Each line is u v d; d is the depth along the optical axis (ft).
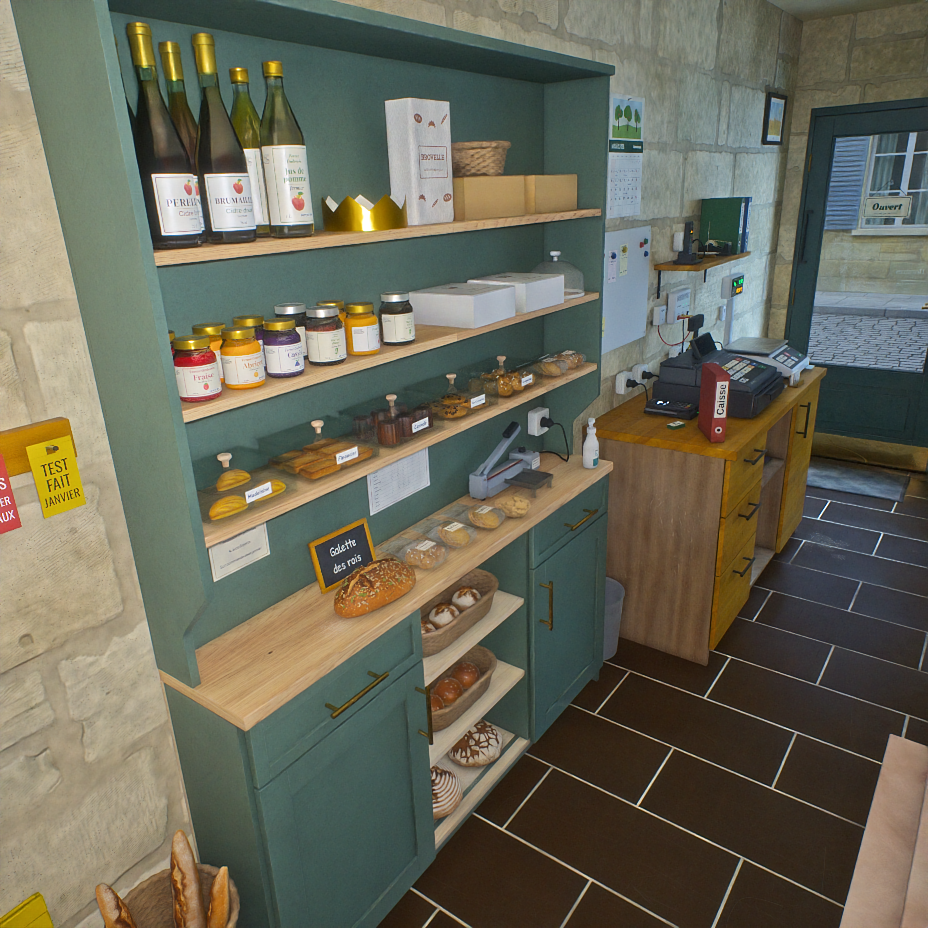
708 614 9.174
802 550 12.228
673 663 9.500
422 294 6.100
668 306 11.034
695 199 11.251
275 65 4.154
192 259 3.810
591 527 8.089
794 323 15.704
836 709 8.587
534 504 7.173
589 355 7.902
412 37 4.843
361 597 5.333
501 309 6.204
